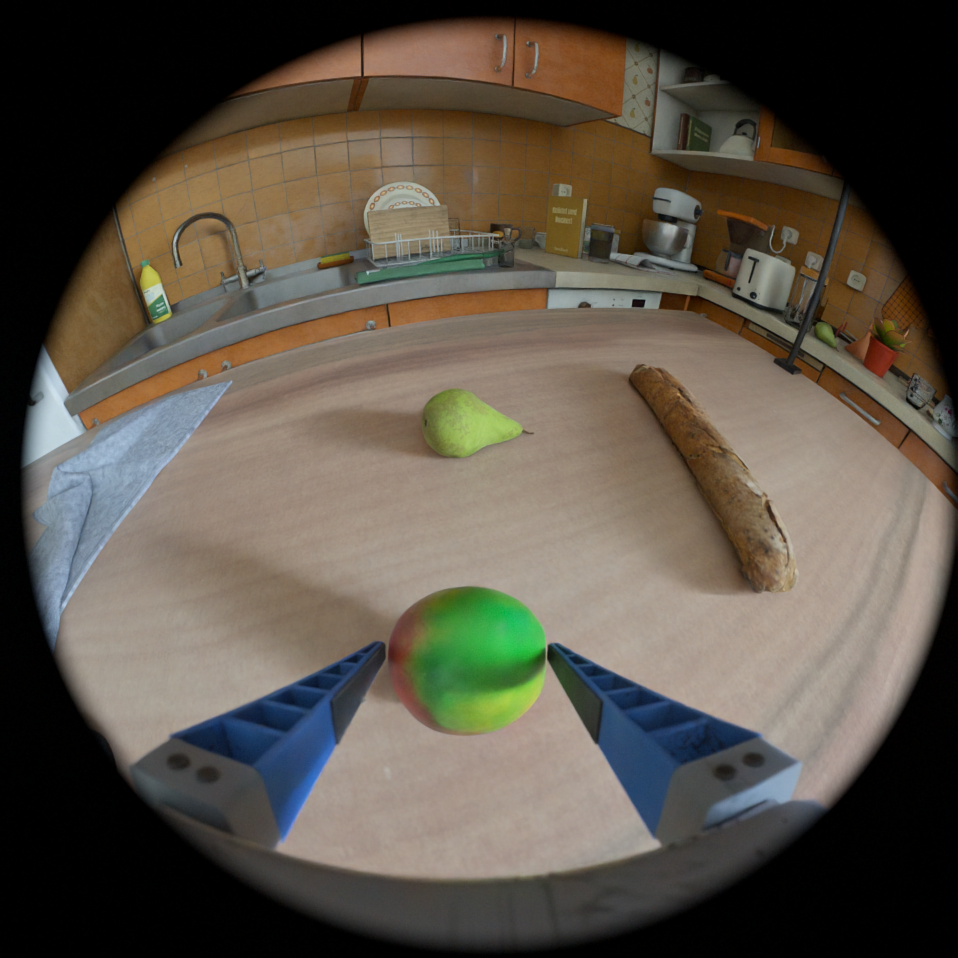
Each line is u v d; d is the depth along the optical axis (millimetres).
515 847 107
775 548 191
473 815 120
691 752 55
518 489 282
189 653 161
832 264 728
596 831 111
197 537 231
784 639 177
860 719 118
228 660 165
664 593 213
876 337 510
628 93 753
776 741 128
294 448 318
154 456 304
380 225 760
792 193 719
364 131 665
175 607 183
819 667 155
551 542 245
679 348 556
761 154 582
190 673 152
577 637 193
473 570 227
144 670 143
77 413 384
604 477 295
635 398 400
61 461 309
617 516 263
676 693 162
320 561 226
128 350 561
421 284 617
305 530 245
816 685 147
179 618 178
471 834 112
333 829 106
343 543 239
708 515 264
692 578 220
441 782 132
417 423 347
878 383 483
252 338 550
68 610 152
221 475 288
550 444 326
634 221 1229
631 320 657
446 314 709
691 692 162
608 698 77
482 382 412
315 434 335
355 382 416
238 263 743
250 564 219
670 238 1029
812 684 148
